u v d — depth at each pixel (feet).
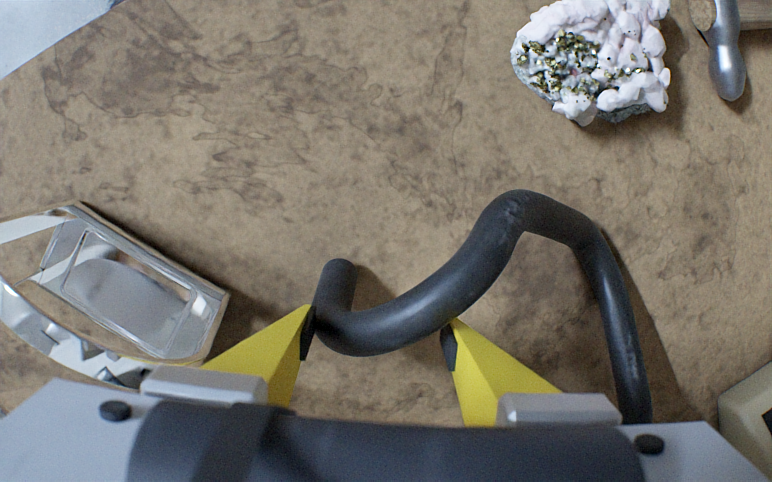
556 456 0.230
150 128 0.794
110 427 0.281
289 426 0.237
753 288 1.016
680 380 1.011
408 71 0.846
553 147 0.900
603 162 0.919
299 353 0.608
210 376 0.374
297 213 0.848
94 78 0.767
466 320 0.914
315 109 0.832
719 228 0.980
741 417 0.936
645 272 0.961
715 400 1.038
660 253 0.962
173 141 0.803
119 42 0.766
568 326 0.948
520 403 0.374
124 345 0.828
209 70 0.797
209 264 0.836
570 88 0.800
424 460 0.225
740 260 1.000
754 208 0.991
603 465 0.225
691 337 1.001
